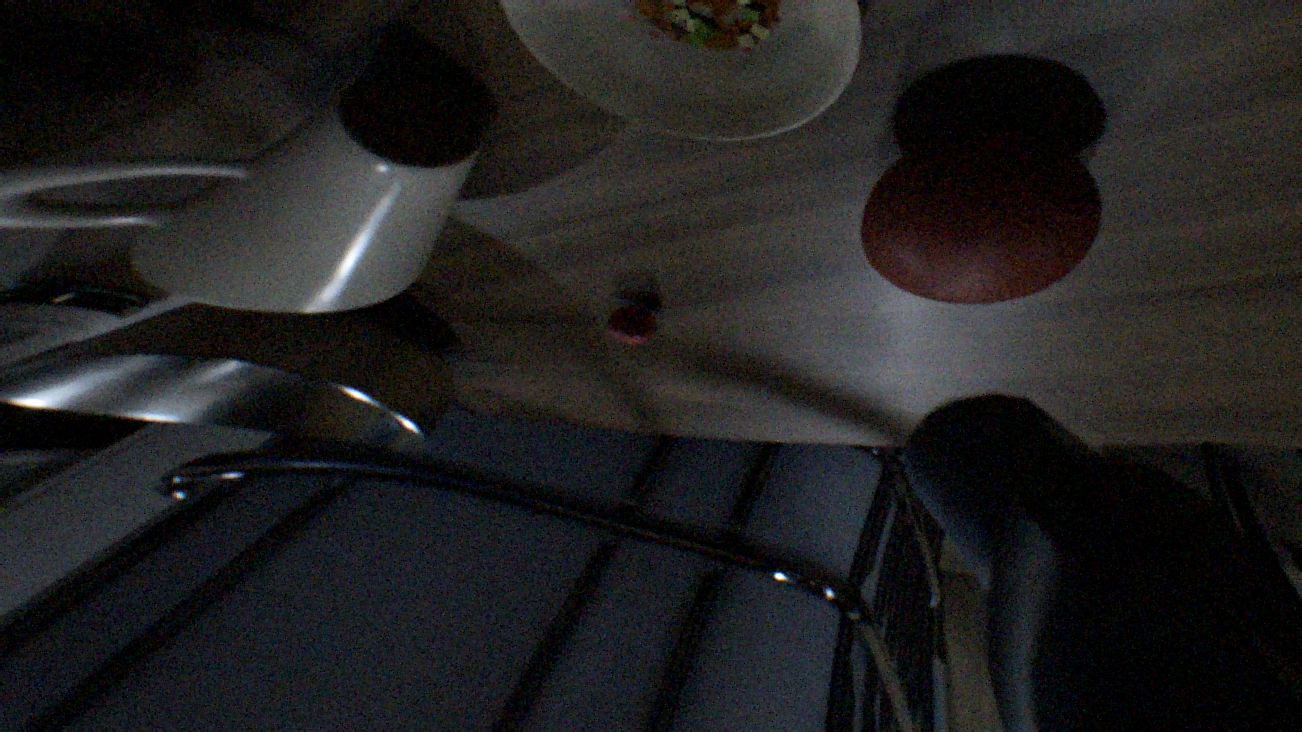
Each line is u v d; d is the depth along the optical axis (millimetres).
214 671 790
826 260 273
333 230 226
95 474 2897
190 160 222
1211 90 174
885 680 857
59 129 222
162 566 886
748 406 404
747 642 680
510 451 895
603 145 256
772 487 815
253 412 487
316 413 496
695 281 311
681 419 455
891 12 182
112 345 374
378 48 251
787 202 252
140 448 2940
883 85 201
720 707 657
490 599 748
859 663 847
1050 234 158
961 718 2888
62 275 533
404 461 874
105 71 217
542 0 187
